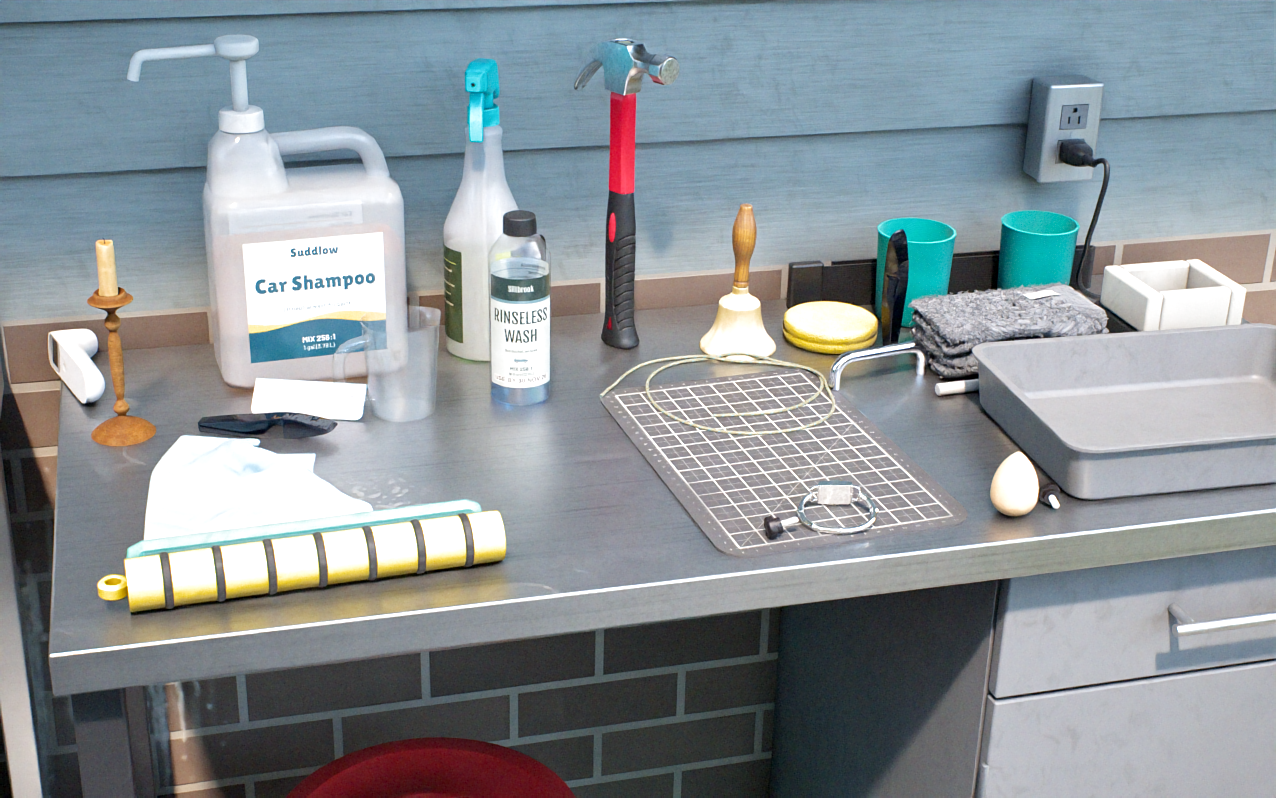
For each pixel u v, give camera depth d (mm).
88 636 1378
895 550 1537
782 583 1510
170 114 1815
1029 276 2018
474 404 1788
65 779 2080
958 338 1843
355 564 1442
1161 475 1631
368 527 1459
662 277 2033
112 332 1662
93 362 1859
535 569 1491
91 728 1421
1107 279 1999
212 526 1541
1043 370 1830
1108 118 2120
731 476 1651
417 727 2184
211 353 1889
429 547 1459
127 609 1416
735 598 1503
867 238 2086
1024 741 1708
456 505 1530
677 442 1714
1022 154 2105
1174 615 1681
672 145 1983
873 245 2091
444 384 1831
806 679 2186
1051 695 1696
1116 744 1742
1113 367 1848
